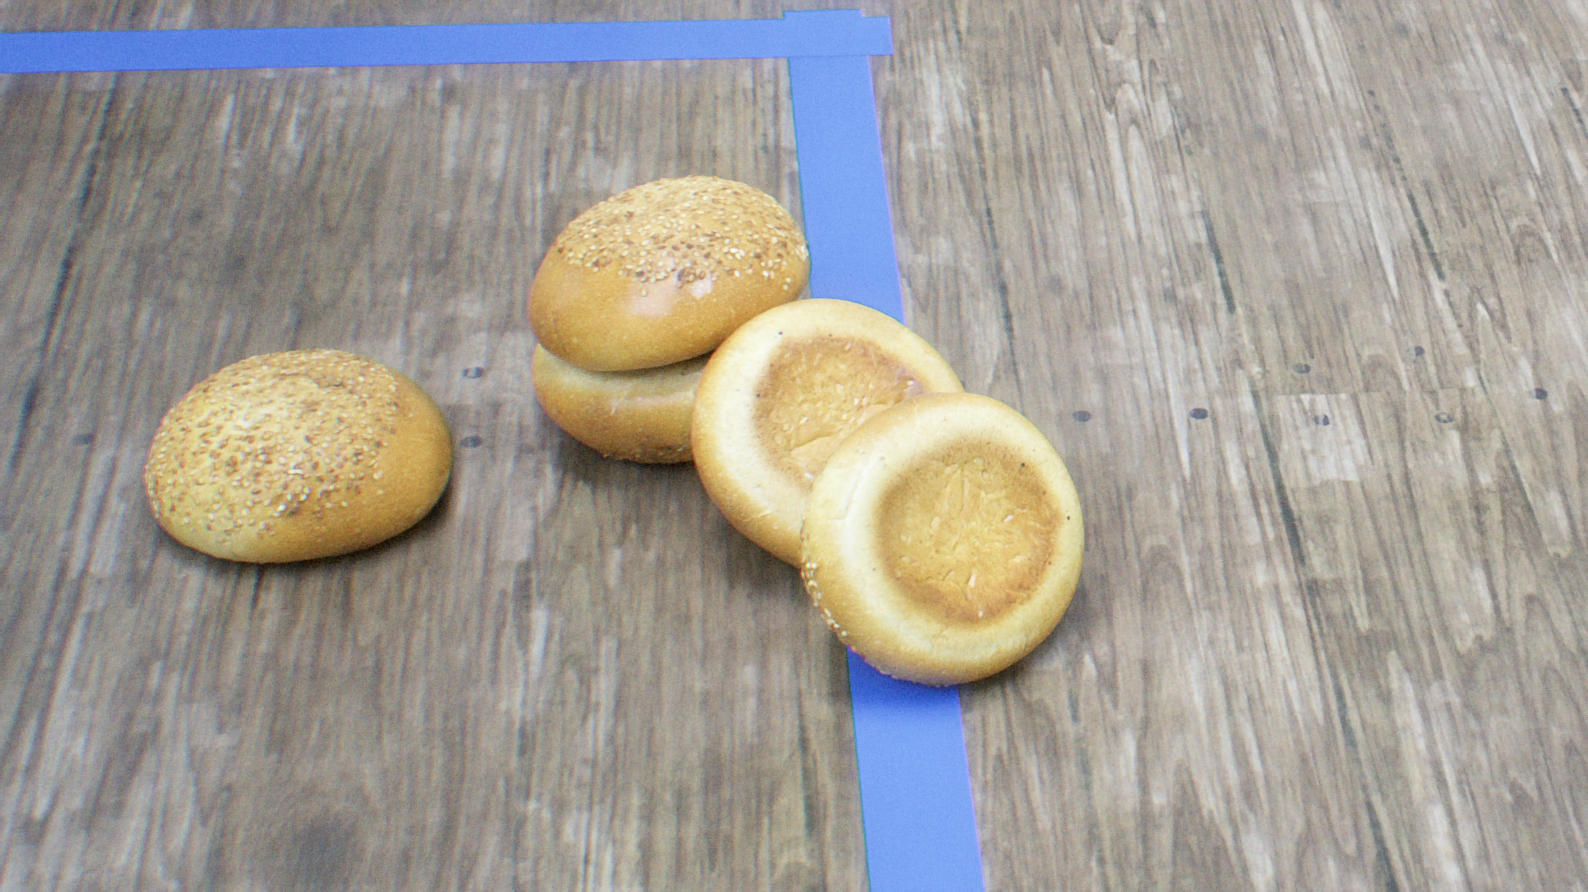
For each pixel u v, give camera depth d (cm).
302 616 82.0
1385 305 98.3
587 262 85.0
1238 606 85.3
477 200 99.2
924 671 79.9
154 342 91.6
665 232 85.1
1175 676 82.7
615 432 86.1
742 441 82.8
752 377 83.5
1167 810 78.4
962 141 104.5
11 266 94.2
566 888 74.6
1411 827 78.6
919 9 111.8
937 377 85.6
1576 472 91.7
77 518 84.6
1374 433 92.5
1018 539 81.8
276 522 82.2
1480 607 86.1
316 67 105.2
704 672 81.4
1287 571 86.8
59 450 87.0
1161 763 79.9
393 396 85.2
